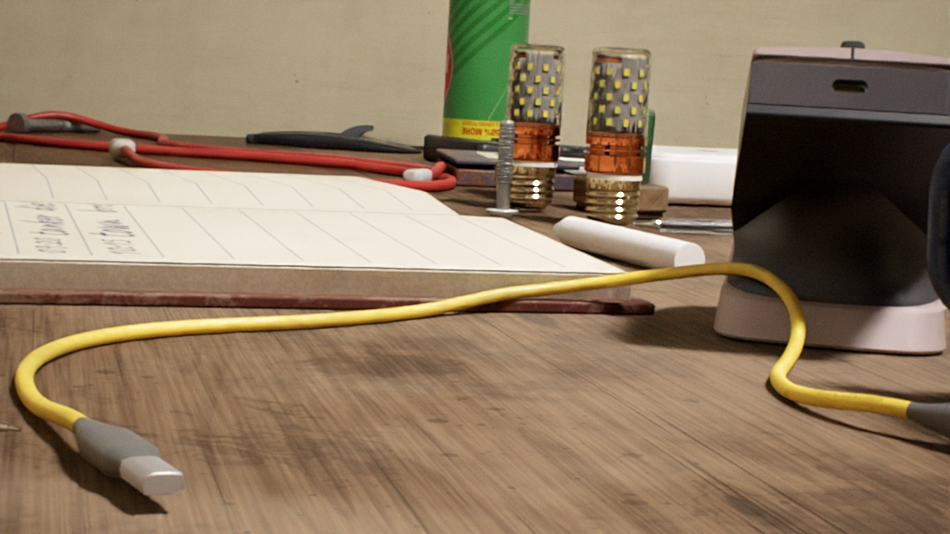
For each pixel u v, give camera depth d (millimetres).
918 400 448
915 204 519
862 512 328
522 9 1443
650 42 1726
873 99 487
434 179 1128
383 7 1665
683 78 1739
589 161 869
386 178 1141
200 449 348
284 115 1658
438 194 1033
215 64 1638
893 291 527
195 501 309
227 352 460
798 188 522
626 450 370
